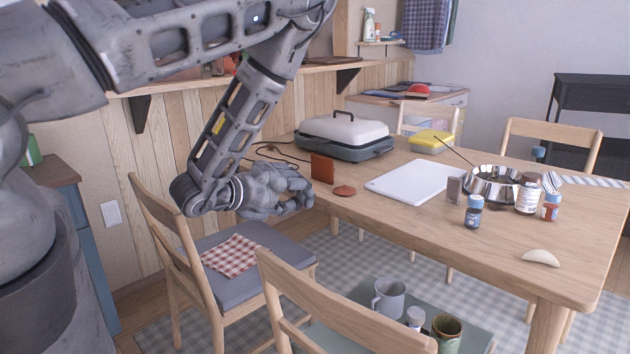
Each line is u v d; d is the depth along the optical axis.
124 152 1.598
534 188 0.979
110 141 1.545
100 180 1.561
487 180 1.226
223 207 0.748
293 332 0.804
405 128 2.232
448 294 1.756
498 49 2.673
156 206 0.981
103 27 0.363
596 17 2.240
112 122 1.532
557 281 0.758
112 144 1.554
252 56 0.617
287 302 1.718
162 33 0.423
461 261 0.860
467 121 2.991
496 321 1.591
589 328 1.548
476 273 0.910
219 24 0.471
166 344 1.497
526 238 0.913
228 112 0.664
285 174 0.898
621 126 2.309
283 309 1.675
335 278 1.880
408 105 2.199
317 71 1.998
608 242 0.892
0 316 0.403
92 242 1.265
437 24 2.561
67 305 0.501
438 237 0.923
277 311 0.829
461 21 2.796
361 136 1.395
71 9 0.355
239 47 0.505
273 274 0.735
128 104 1.560
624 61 2.209
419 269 1.940
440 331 0.928
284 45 0.584
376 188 1.176
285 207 0.974
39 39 0.330
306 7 0.540
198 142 0.700
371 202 1.113
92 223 1.582
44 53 0.334
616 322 1.578
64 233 0.481
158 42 0.424
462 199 1.125
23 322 0.431
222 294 1.123
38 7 0.352
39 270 0.429
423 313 0.795
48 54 0.337
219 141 0.676
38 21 0.338
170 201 1.818
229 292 1.131
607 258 0.831
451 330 0.914
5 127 0.334
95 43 0.361
